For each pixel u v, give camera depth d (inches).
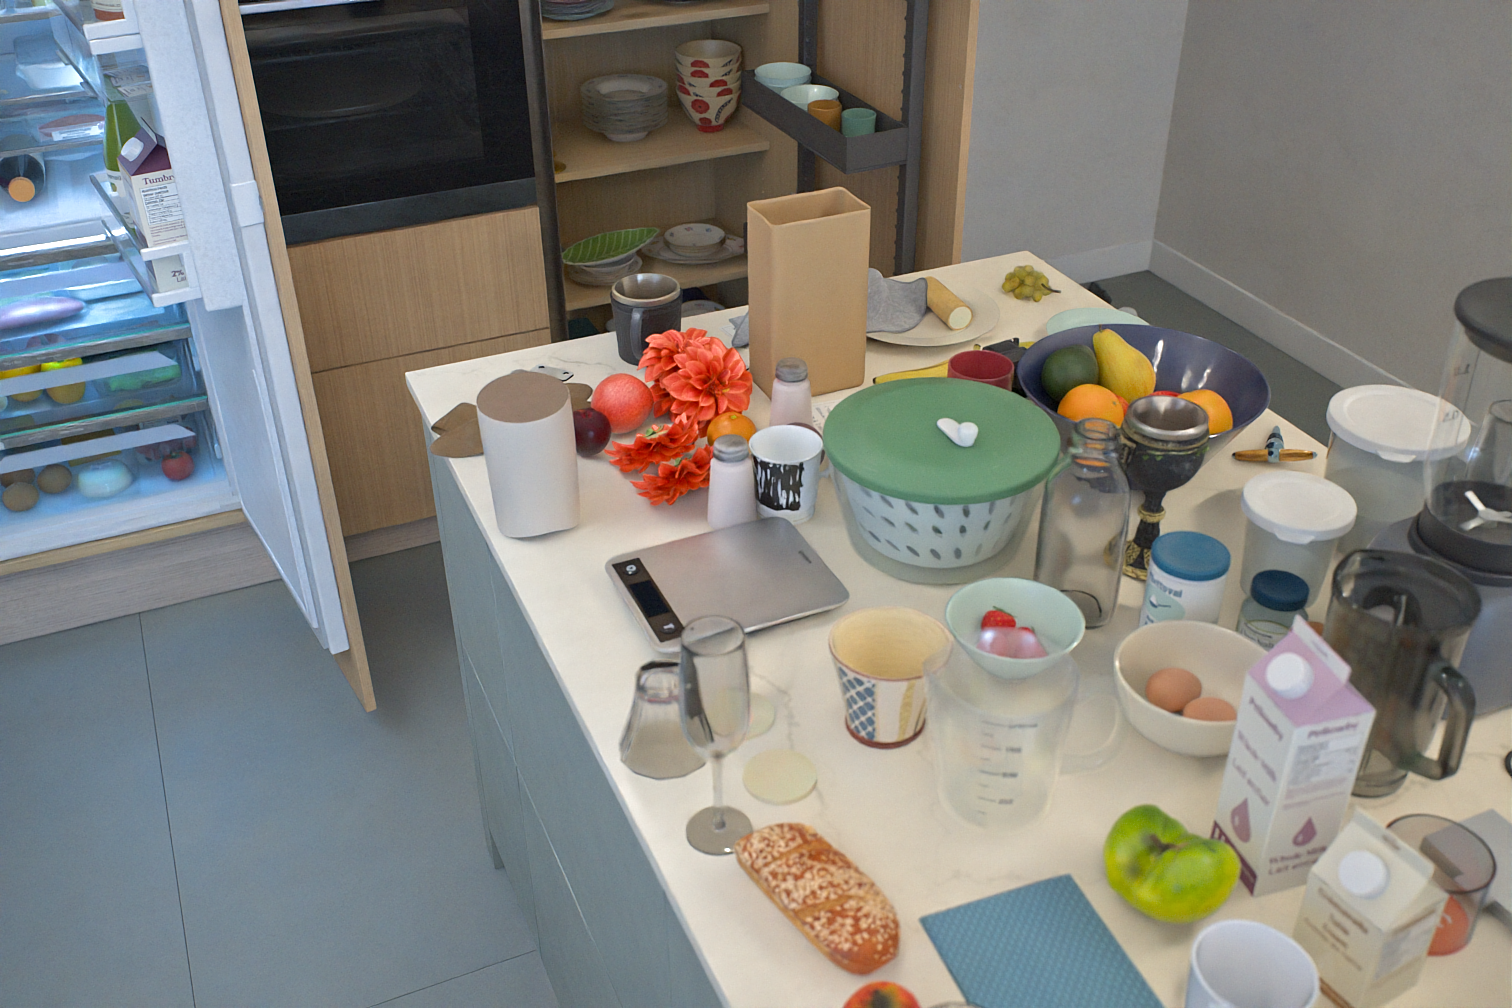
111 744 107.05
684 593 60.00
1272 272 157.94
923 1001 43.86
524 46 110.26
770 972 44.81
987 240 165.49
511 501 63.24
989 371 72.04
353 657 101.77
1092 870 48.20
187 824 100.18
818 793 51.31
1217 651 54.72
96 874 96.40
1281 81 150.31
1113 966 44.78
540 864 76.71
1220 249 164.83
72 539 114.10
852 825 49.99
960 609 57.07
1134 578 62.00
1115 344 69.65
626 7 122.91
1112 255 173.58
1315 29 144.49
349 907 93.87
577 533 65.18
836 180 119.25
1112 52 159.68
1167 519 65.79
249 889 95.21
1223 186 162.00
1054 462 59.82
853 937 44.25
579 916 68.86
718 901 47.20
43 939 91.86
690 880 47.96
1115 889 46.01
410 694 111.55
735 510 64.19
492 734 82.41
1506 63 125.56
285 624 119.04
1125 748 53.14
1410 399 62.58
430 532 128.14
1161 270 174.63
